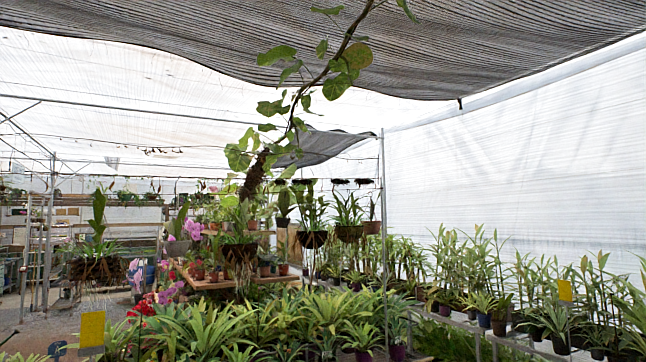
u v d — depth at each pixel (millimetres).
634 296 2851
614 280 3059
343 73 2153
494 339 3423
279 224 2214
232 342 2302
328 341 2413
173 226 1943
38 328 6385
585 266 3003
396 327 2767
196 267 4311
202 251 5734
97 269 1712
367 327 2693
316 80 2333
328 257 7453
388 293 3304
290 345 2541
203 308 2885
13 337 5894
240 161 3257
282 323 2443
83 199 9185
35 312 7559
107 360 2310
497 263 4029
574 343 3108
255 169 3386
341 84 2097
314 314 2927
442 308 4063
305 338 2712
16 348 5360
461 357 4316
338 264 6591
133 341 2468
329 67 2158
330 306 2780
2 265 9156
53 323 6697
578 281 3242
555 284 3240
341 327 2842
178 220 1939
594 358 2844
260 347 2532
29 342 5633
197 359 2199
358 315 2834
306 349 2396
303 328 2773
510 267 3782
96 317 1751
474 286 4079
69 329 6282
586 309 3133
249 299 4950
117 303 8261
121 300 8597
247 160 3281
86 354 1713
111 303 8290
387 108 4909
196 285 3755
